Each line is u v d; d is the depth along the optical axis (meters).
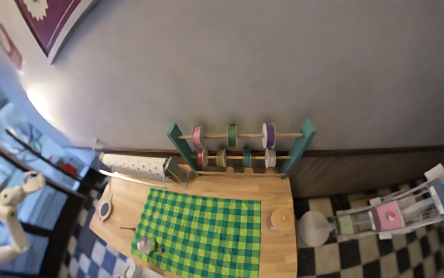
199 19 0.190
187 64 0.277
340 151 0.426
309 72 0.238
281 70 0.254
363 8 0.082
